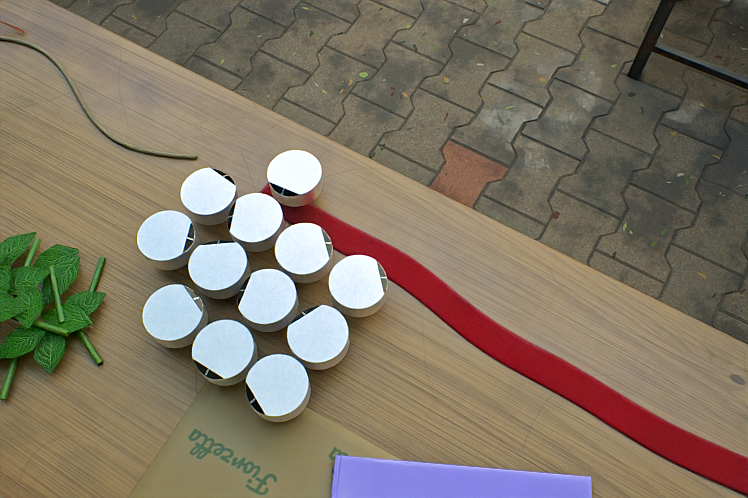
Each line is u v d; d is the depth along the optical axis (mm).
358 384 505
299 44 1840
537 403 497
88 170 591
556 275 542
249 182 584
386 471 467
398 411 496
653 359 511
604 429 488
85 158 597
